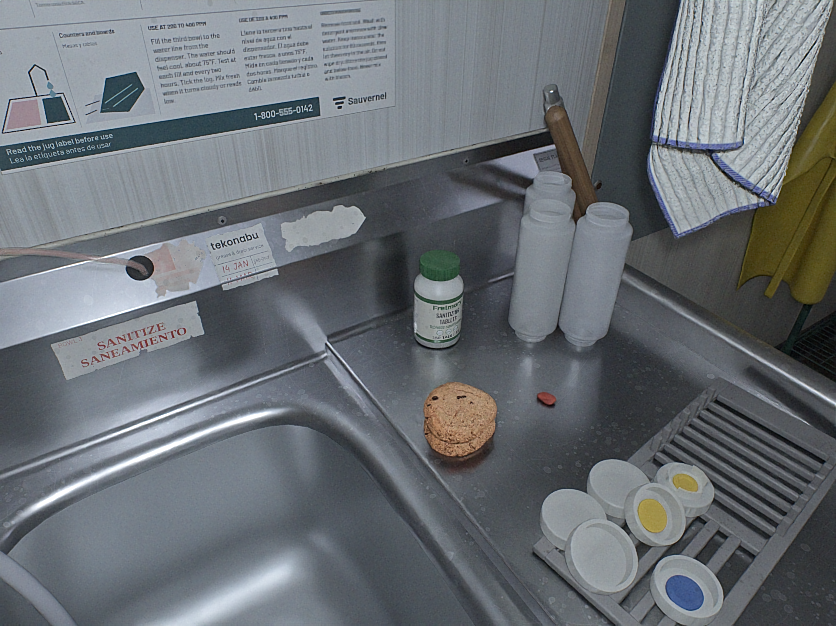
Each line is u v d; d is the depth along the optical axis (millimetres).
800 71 447
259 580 855
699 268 1449
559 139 802
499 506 614
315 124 711
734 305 1682
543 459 665
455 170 857
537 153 925
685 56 452
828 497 629
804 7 425
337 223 765
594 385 763
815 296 1508
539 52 843
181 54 594
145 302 654
